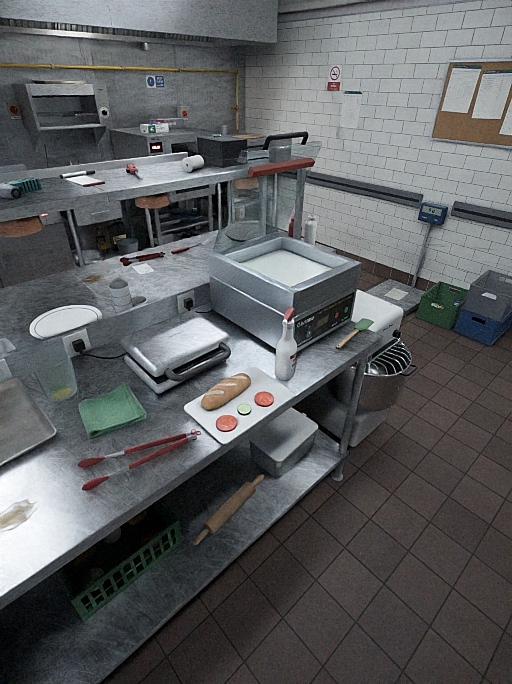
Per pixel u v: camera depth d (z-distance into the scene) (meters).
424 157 3.258
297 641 1.411
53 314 1.573
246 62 4.270
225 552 1.480
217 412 1.127
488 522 1.802
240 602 1.514
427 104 3.090
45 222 2.942
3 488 0.922
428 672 1.342
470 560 1.658
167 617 1.302
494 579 1.595
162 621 1.291
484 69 2.729
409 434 2.245
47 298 1.713
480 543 1.719
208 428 1.075
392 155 3.453
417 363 2.811
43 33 2.949
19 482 0.936
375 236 3.890
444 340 3.065
